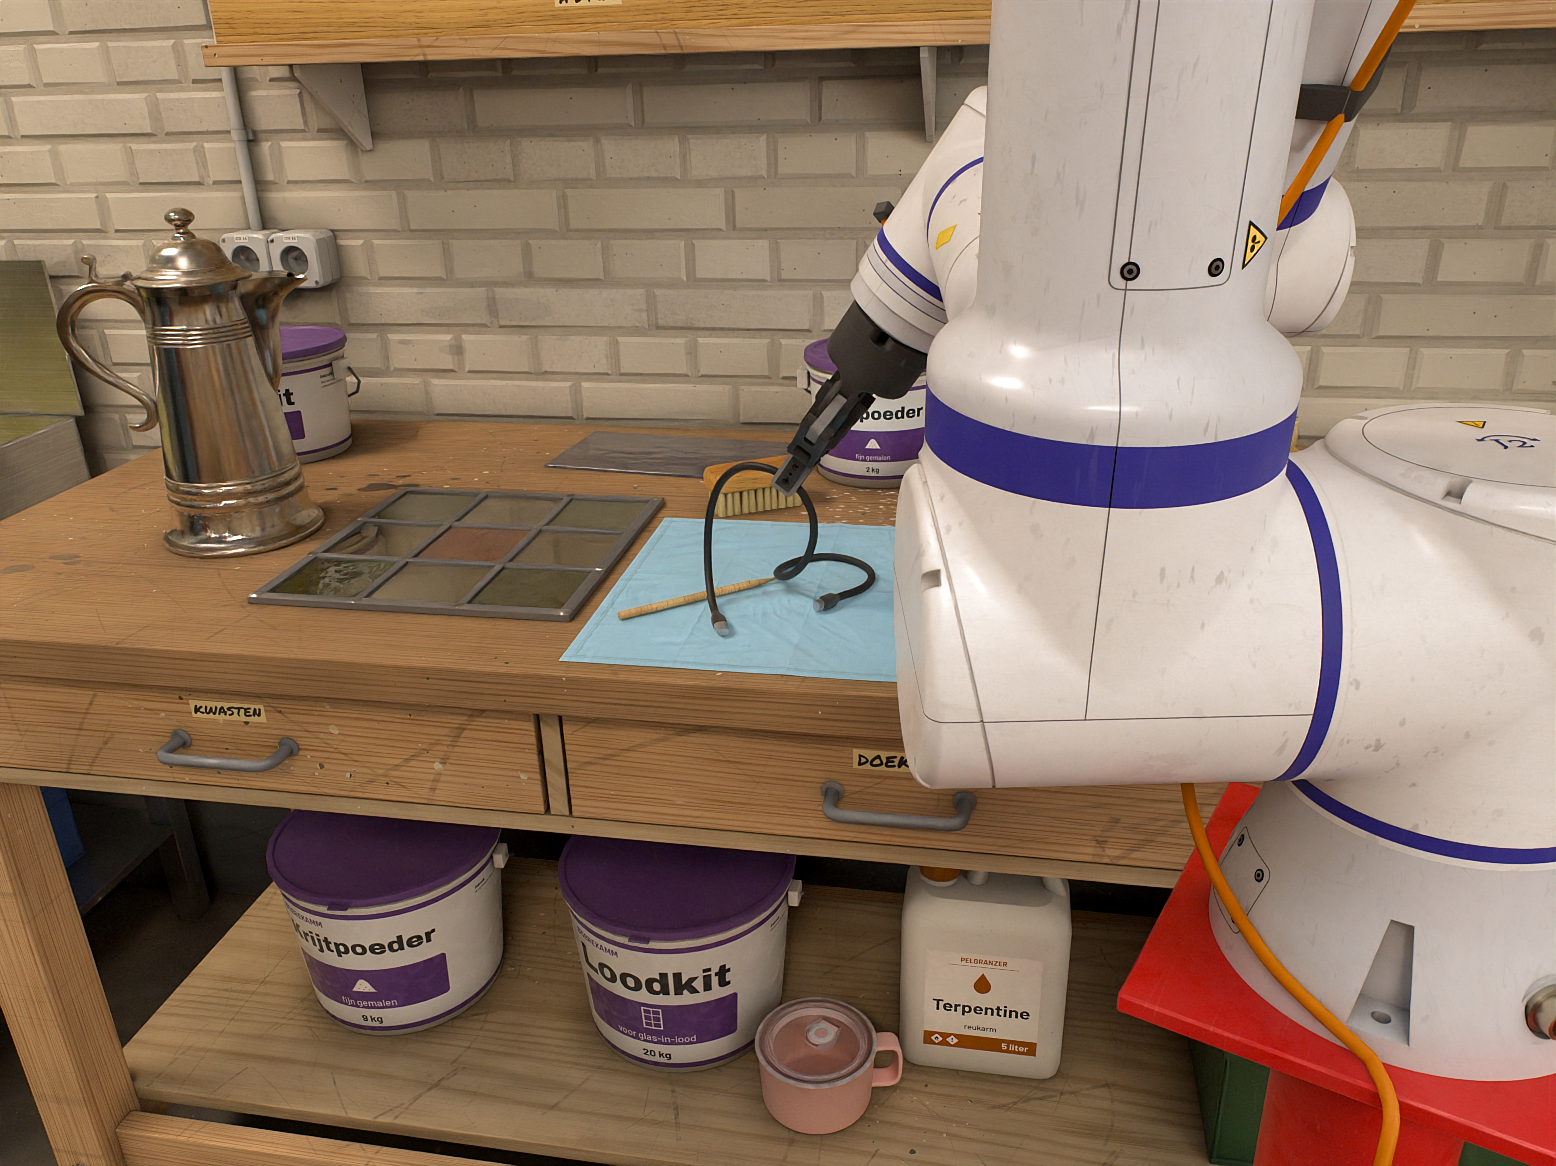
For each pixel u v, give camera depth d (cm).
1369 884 58.3
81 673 106.8
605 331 161.1
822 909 172.1
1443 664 51.2
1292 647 51.0
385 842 151.1
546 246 157.7
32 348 172.7
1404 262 139.8
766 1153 134.1
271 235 158.8
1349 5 58.6
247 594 114.0
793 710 95.0
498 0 131.9
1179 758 53.8
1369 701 51.8
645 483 140.9
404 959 146.2
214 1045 151.1
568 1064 146.7
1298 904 61.2
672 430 160.8
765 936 141.1
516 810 109.3
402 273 162.7
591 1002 148.4
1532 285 138.6
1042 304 47.2
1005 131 46.3
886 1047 138.8
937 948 137.1
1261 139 43.8
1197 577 49.3
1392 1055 58.5
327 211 161.3
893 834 102.9
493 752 107.2
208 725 112.0
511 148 153.7
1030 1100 139.9
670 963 136.2
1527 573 50.0
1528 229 136.4
